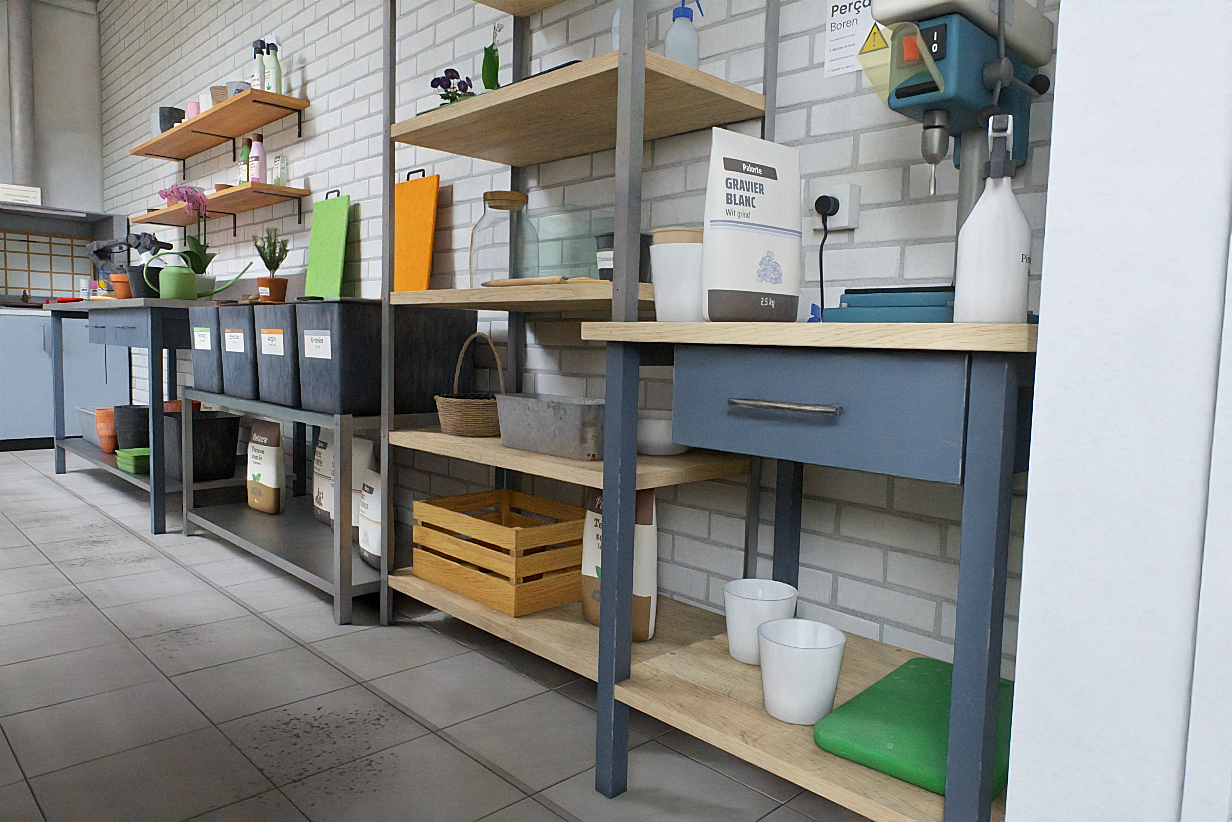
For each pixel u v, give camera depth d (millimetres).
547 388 2373
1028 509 696
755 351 1145
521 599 1879
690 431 1235
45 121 5515
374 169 3044
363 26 3068
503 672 1909
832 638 1311
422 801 1370
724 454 1879
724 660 1493
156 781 1409
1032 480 693
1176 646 624
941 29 1178
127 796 1361
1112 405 649
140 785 1395
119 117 5436
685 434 1242
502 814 1340
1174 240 615
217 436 3245
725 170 1147
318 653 1992
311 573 2311
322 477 2884
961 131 1362
